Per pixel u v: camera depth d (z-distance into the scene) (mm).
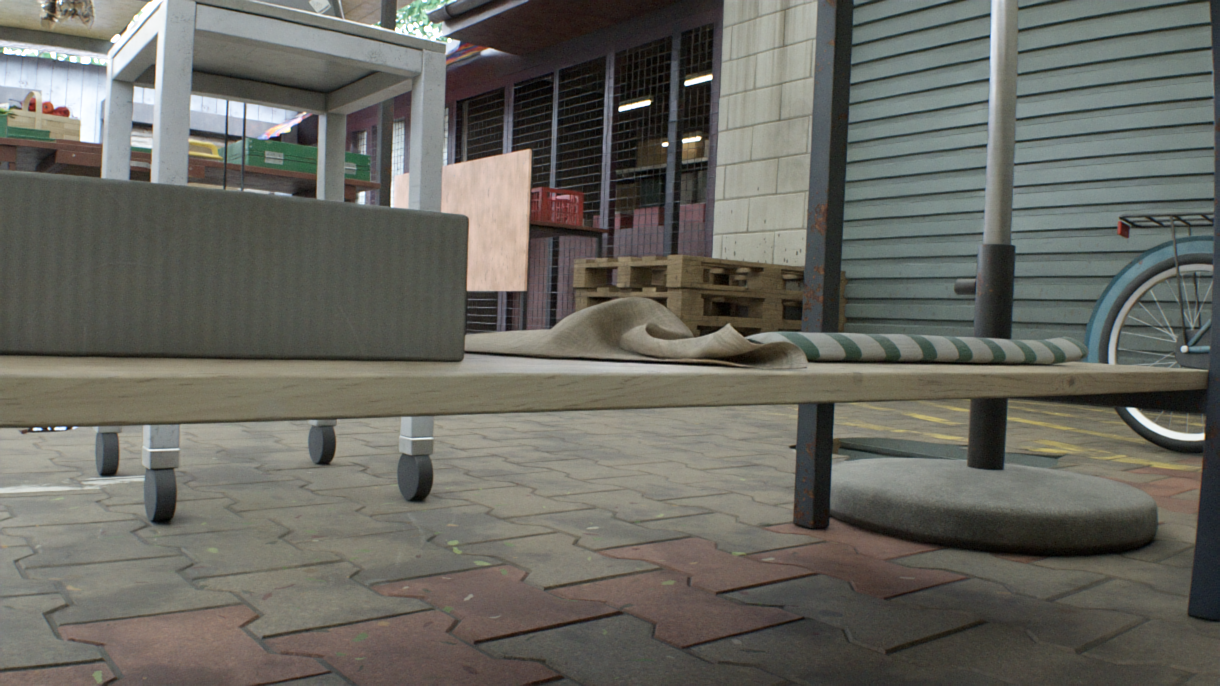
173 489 1166
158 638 767
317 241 450
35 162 3586
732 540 1210
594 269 4855
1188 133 3669
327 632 805
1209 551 901
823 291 1285
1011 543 1187
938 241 4594
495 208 5698
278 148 3775
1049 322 4141
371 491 1442
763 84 5391
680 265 4272
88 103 9519
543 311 7828
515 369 442
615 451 1980
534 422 2474
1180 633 861
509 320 7388
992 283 1389
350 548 1091
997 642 843
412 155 1376
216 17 1188
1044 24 4163
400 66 1335
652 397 467
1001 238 1391
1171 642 834
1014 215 4295
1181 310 2304
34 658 695
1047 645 840
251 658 738
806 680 738
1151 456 2259
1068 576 1083
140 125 9828
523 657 764
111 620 807
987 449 1393
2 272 382
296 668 723
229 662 726
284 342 443
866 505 1302
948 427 2807
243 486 1441
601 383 447
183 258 419
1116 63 3925
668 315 676
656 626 860
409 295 474
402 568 1014
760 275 4607
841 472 1426
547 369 453
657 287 4655
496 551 1102
